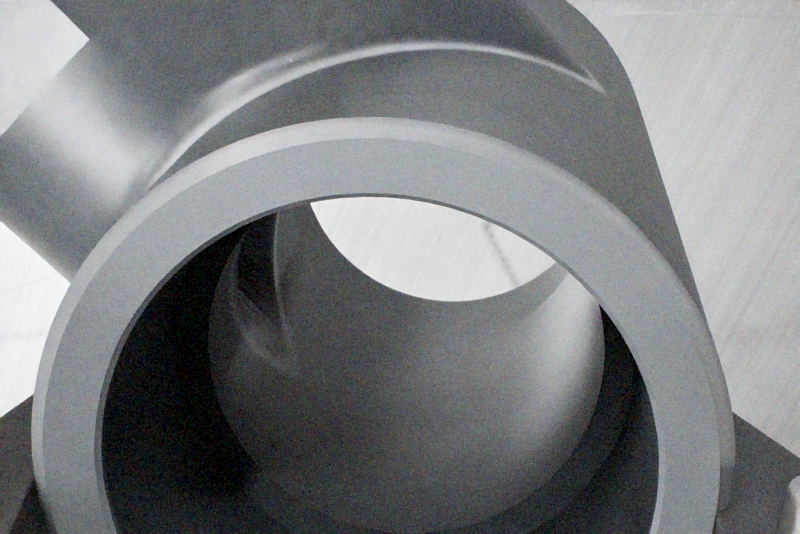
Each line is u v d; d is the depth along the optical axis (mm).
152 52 136
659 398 113
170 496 133
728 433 114
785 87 352
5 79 139
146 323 126
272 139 111
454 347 195
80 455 118
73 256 150
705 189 362
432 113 113
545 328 185
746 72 351
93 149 140
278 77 136
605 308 112
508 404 170
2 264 376
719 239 366
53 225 147
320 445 159
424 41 142
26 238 154
